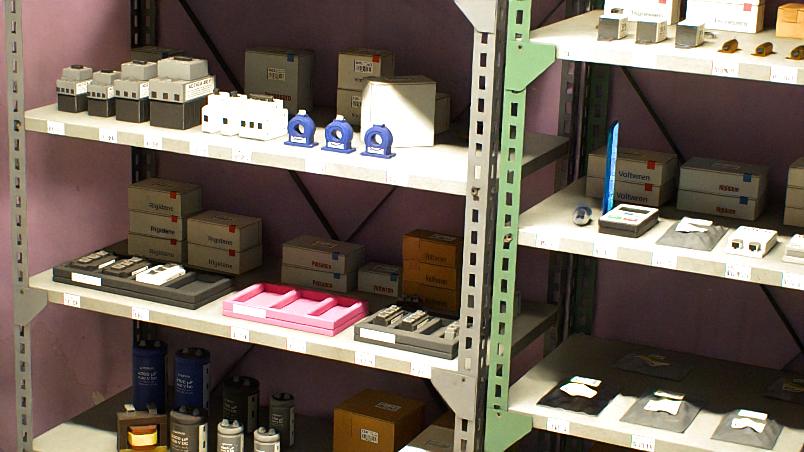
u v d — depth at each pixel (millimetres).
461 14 3111
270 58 3147
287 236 3398
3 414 3861
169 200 3298
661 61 2486
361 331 2883
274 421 3266
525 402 2768
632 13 2820
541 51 2562
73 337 3713
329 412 3453
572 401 2755
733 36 2691
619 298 3102
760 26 2760
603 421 2697
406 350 2850
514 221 2652
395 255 3295
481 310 2719
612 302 3110
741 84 2905
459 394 2769
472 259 3220
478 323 2724
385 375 3370
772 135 2901
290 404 3260
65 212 3640
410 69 3185
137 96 3008
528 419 2722
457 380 2764
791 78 2405
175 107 2975
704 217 2779
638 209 2720
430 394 3334
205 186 3459
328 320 2909
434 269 3078
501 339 2712
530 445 3259
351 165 2766
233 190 3430
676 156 2894
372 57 3041
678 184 2999
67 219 3642
